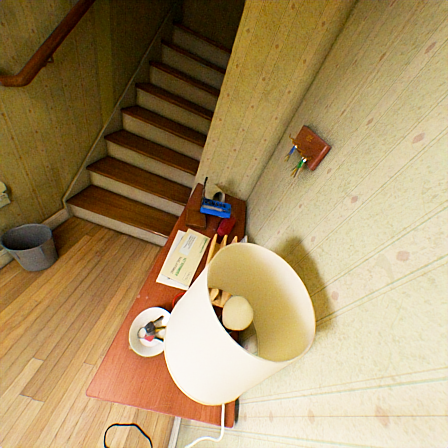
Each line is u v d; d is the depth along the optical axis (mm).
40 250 1035
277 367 184
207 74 1957
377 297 221
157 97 1719
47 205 1237
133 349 398
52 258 1154
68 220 1453
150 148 1647
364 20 508
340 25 650
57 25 909
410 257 203
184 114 1791
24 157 983
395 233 227
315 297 316
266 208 737
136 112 1655
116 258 1369
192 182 1705
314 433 234
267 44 706
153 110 1806
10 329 909
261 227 713
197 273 622
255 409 361
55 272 1159
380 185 272
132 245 1498
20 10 759
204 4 1968
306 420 251
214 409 393
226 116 883
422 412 155
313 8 634
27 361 854
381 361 194
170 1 1755
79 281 1171
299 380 286
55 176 1215
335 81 546
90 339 989
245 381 209
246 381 209
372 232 257
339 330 252
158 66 1751
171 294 538
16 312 961
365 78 405
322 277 317
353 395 208
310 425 243
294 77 757
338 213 335
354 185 322
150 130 1694
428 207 203
